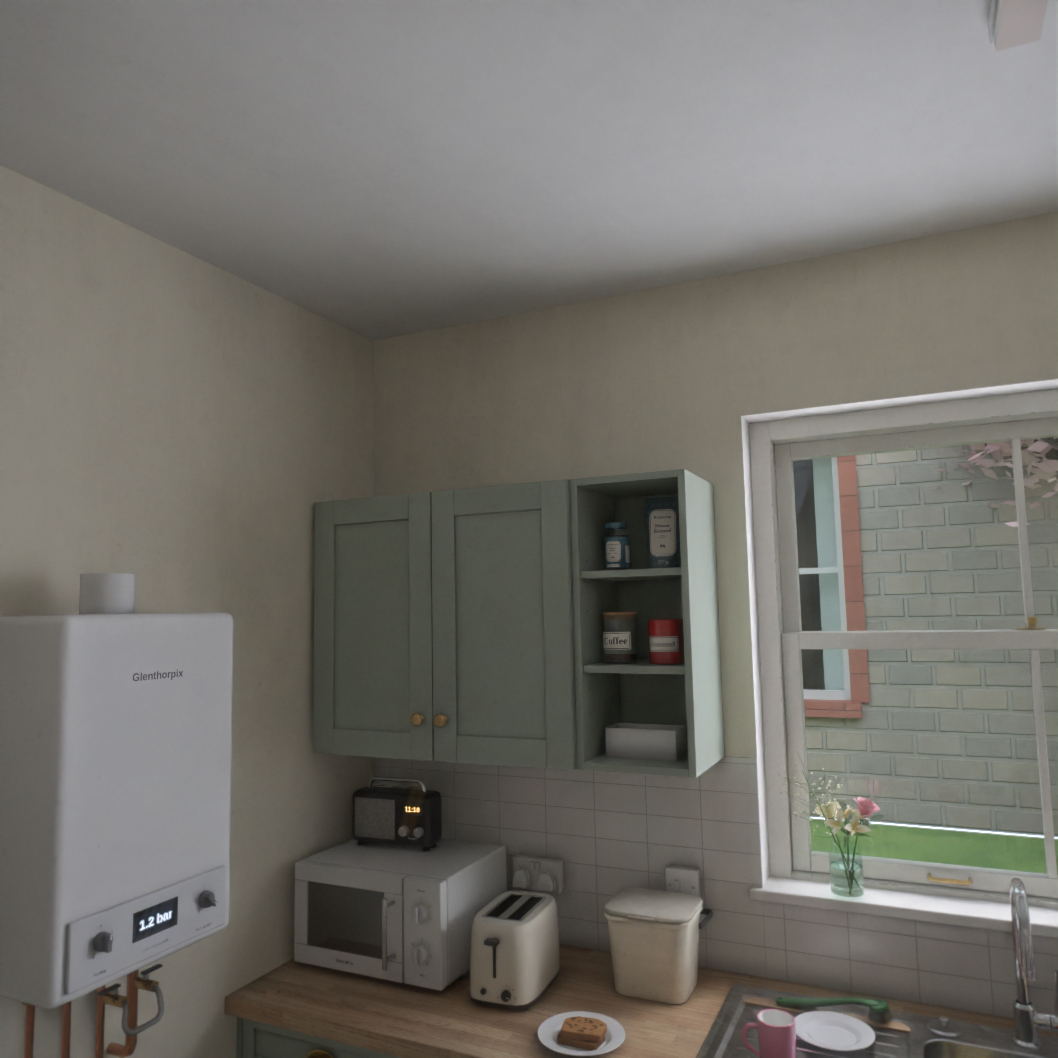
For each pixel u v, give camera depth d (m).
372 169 1.721
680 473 2.000
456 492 2.240
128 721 1.531
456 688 2.196
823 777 2.061
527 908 2.146
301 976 2.166
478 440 2.595
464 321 2.632
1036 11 1.212
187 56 1.363
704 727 2.018
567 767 2.041
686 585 1.972
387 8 1.264
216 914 1.677
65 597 1.744
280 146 1.630
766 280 2.251
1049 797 1.989
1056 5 1.287
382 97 1.482
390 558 2.324
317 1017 1.943
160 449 1.986
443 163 1.704
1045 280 1.968
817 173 1.773
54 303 1.762
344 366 2.649
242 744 2.163
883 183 1.821
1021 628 2.080
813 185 1.824
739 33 1.335
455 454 2.627
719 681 2.188
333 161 1.688
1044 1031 1.813
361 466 2.698
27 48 1.336
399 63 1.391
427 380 2.695
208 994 2.016
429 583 2.253
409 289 2.363
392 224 1.966
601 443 2.418
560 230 2.015
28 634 1.463
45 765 1.416
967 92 1.502
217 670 1.729
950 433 2.182
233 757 2.133
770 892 2.097
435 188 1.804
